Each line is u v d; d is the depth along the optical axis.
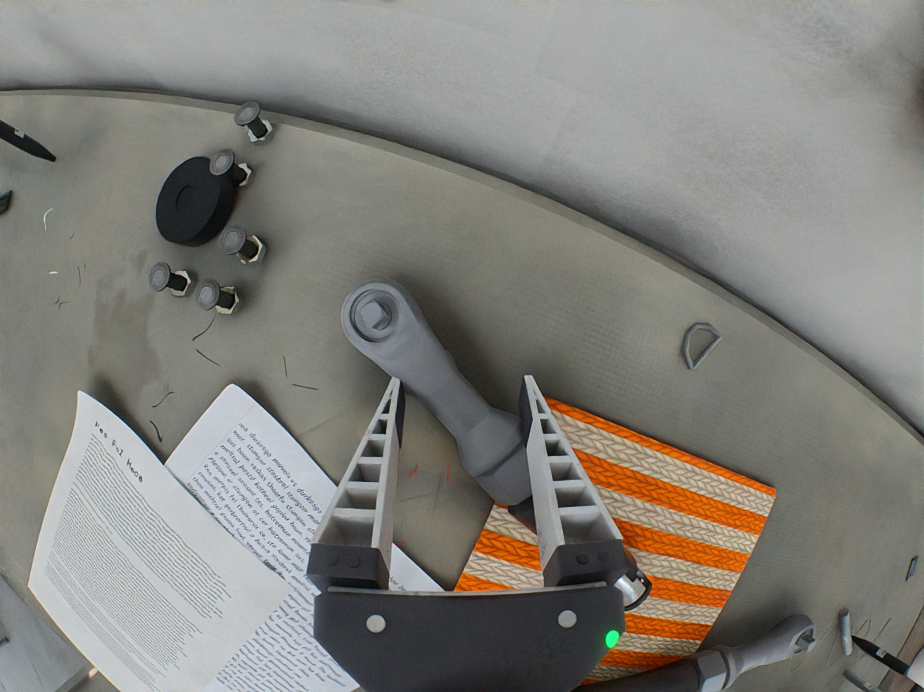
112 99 0.225
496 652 0.098
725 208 0.195
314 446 0.232
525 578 0.233
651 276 0.246
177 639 0.218
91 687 0.749
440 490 0.236
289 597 0.226
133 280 0.226
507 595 0.113
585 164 0.222
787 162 0.134
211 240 0.230
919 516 0.267
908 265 0.129
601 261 0.244
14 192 0.216
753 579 0.248
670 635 0.239
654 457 0.239
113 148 0.225
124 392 0.224
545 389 0.241
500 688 0.090
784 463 0.251
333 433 0.233
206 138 0.231
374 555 0.127
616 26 0.114
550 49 0.141
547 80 0.162
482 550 0.232
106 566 0.216
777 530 0.250
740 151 0.147
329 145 0.236
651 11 0.099
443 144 0.261
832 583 0.255
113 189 0.225
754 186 0.164
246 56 0.197
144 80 0.240
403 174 0.238
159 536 0.221
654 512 0.239
